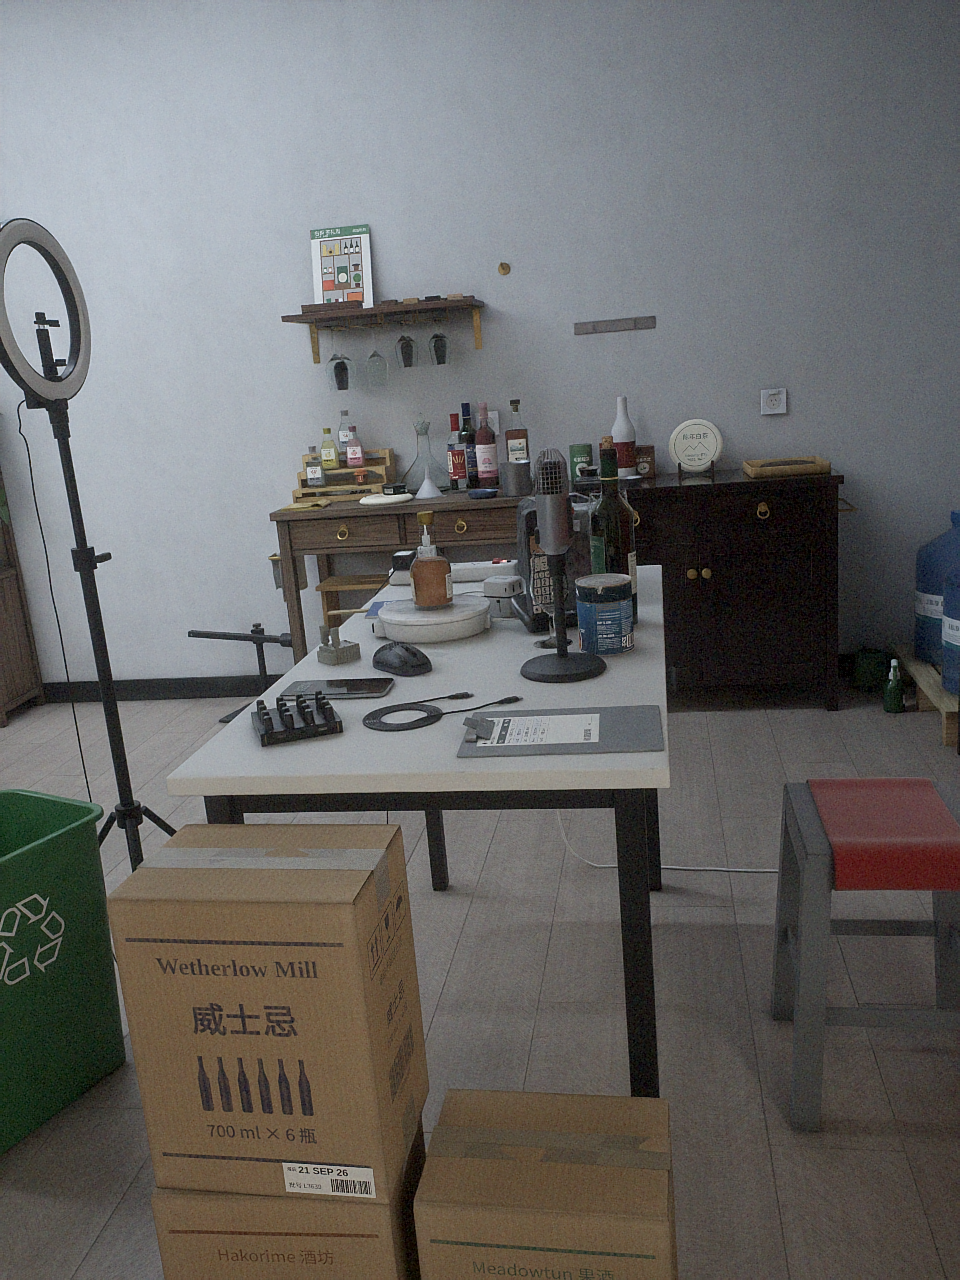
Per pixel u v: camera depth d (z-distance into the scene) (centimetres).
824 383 365.9
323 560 404.1
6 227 174.0
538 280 371.6
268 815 308.4
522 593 198.1
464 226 370.9
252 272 386.1
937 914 185.2
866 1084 177.7
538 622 181.9
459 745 131.5
